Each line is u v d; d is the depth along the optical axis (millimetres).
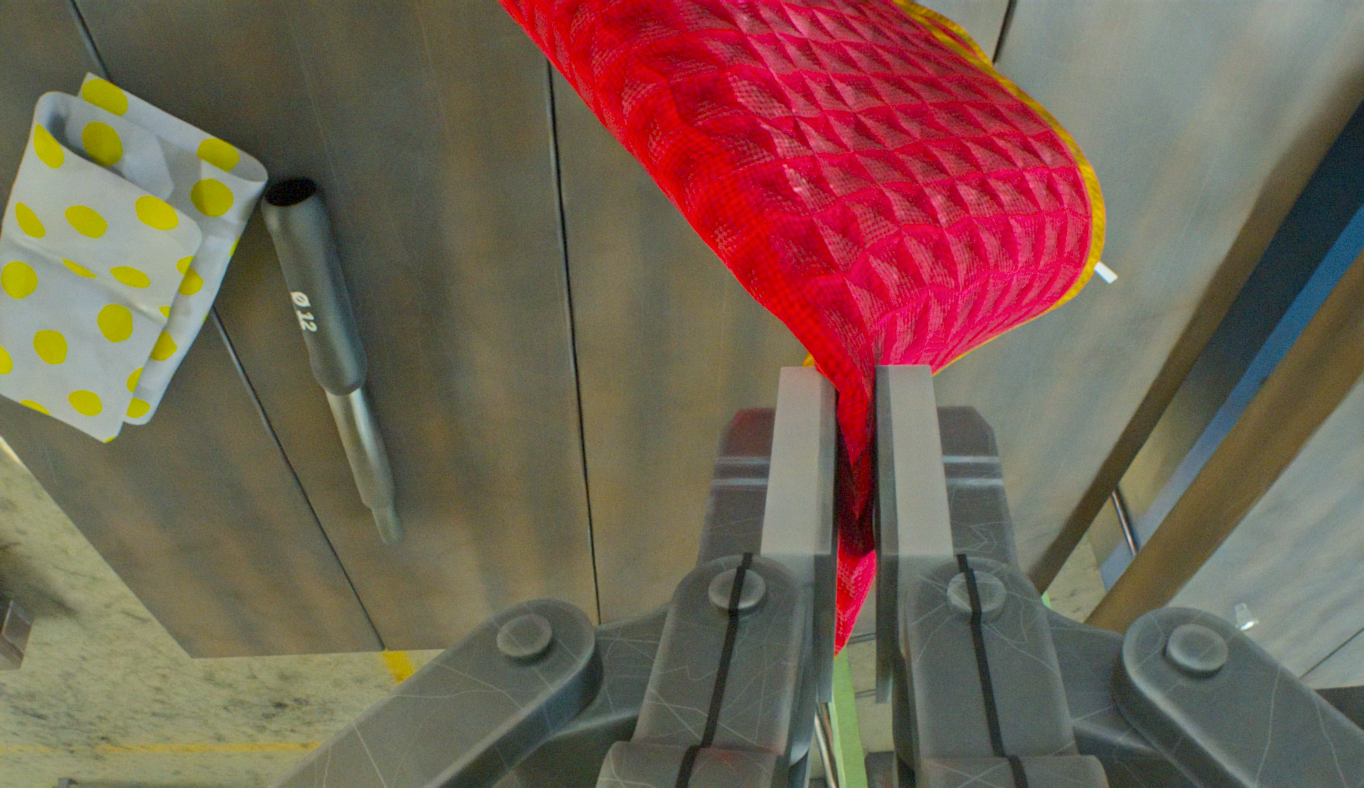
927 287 113
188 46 236
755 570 84
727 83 111
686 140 110
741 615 80
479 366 370
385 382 375
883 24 145
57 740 2793
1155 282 331
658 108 112
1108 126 270
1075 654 77
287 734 2773
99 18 225
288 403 382
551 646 81
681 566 512
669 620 82
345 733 78
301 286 301
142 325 319
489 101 264
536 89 262
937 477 91
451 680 81
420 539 479
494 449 418
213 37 235
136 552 474
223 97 253
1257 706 64
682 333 359
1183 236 310
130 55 236
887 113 125
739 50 115
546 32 127
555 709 79
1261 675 66
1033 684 70
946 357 130
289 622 550
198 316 319
